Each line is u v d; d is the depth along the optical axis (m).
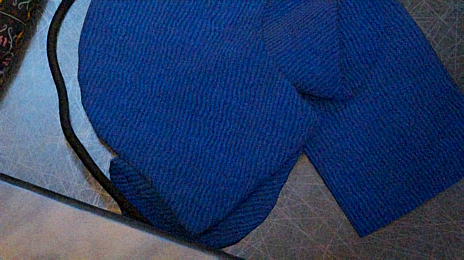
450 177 0.643
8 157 0.651
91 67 0.664
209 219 0.620
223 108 0.645
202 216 0.620
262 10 0.672
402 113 0.655
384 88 0.660
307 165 0.649
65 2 0.677
